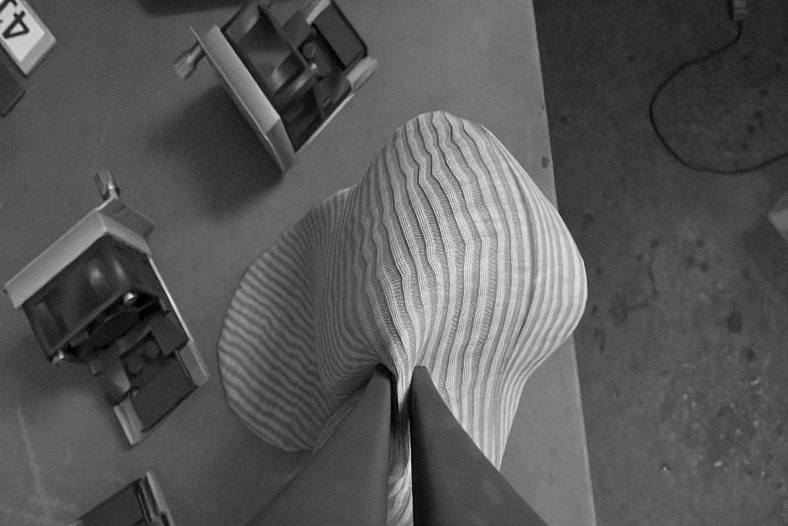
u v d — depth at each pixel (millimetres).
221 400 243
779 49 1073
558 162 1040
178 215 252
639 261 1021
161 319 237
